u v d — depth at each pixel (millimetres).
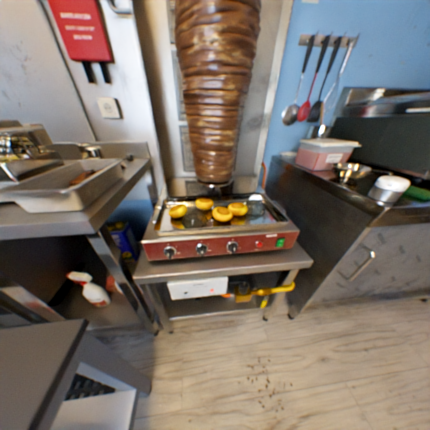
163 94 630
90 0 534
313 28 665
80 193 367
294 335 865
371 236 517
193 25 355
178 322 920
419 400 666
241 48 378
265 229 518
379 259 612
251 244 528
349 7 641
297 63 726
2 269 544
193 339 850
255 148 798
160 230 465
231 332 877
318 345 827
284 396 676
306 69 743
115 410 500
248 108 691
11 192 321
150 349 813
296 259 552
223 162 556
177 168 813
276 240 530
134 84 703
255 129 745
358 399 669
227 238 497
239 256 564
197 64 395
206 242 497
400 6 655
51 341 285
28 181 383
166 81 608
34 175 435
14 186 352
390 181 400
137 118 779
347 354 796
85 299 841
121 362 460
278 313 963
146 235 491
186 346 824
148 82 603
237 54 384
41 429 230
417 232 534
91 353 341
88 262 1057
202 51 372
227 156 548
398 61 764
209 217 573
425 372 740
